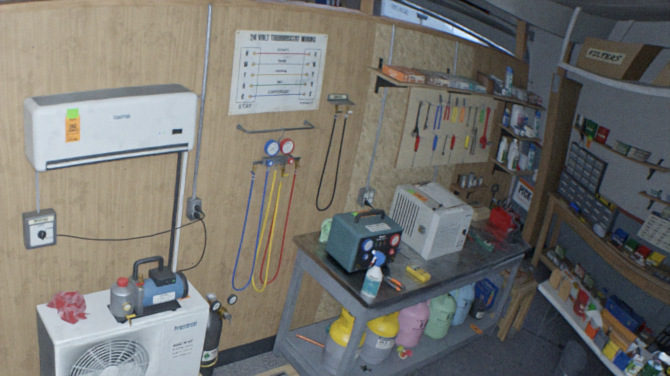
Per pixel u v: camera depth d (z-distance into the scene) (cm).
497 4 272.8
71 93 224.2
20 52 211.2
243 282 333.5
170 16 224.0
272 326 368.2
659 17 289.1
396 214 329.0
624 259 346.7
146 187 270.7
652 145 337.7
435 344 364.7
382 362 350.7
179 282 252.5
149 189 272.0
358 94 284.7
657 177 339.4
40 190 250.7
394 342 339.5
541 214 466.2
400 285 288.8
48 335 248.4
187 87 247.3
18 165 239.8
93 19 213.6
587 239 394.8
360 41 264.2
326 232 321.8
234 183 288.9
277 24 243.0
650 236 354.0
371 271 275.3
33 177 245.8
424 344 364.7
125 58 228.8
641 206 356.5
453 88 273.4
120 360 284.9
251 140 277.2
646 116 336.8
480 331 376.0
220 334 321.8
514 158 344.3
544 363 367.4
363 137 304.2
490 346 386.4
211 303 298.7
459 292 364.0
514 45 436.5
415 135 310.6
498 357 375.8
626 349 262.3
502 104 340.0
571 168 435.0
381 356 341.5
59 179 251.1
